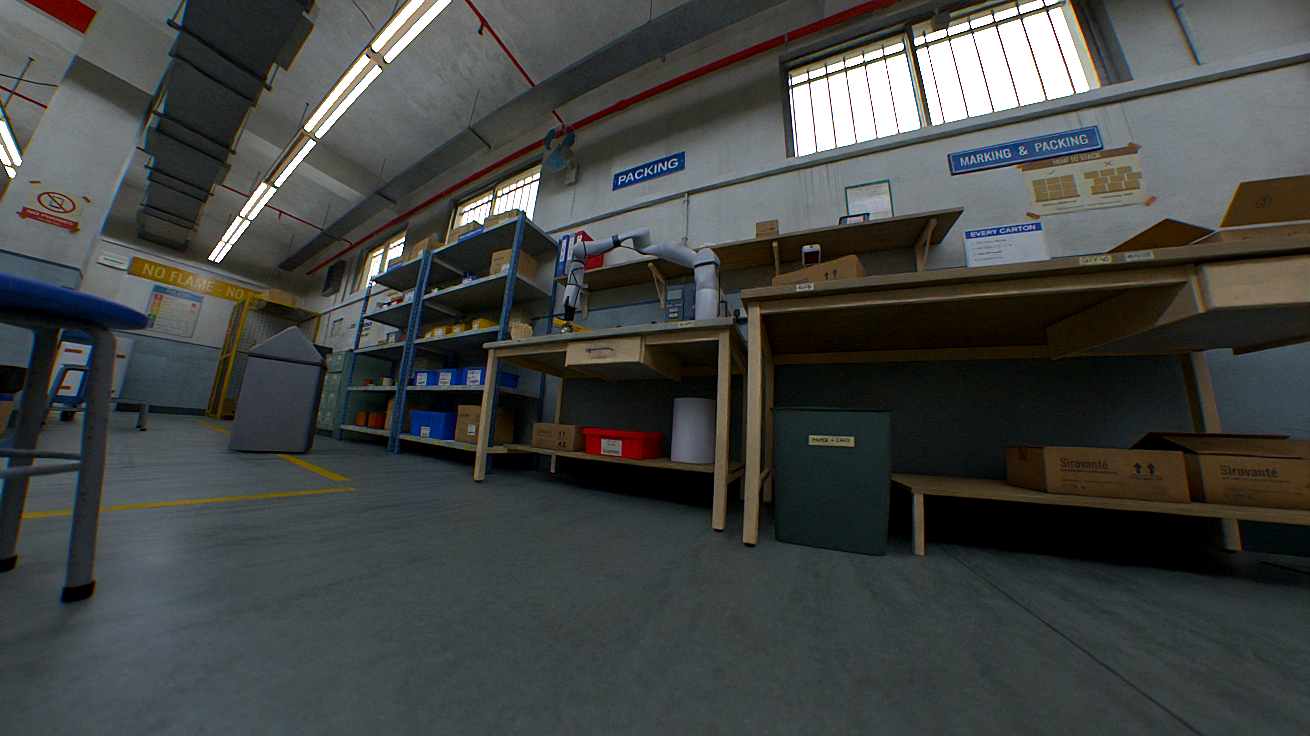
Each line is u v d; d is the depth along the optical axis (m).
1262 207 0.610
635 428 2.019
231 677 0.300
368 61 1.833
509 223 2.281
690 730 0.307
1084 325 0.841
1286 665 0.364
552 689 0.351
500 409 2.214
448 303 2.769
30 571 0.408
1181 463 0.683
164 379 4.207
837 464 0.917
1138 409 1.038
